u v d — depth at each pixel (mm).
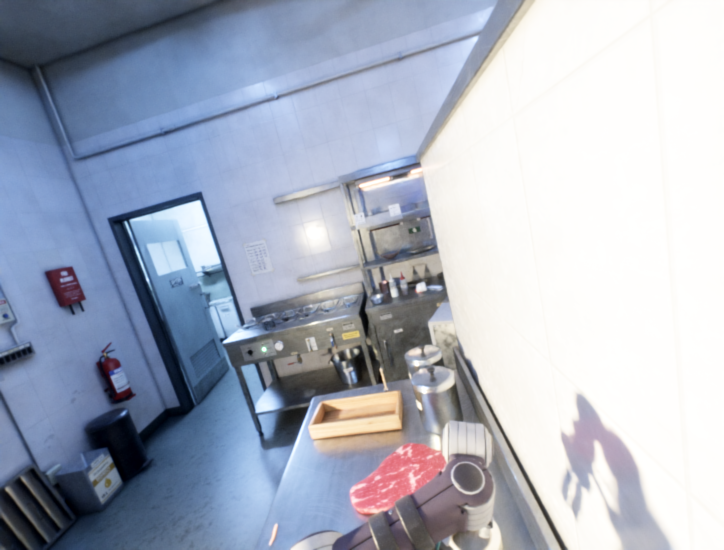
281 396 2941
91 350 2923
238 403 3509
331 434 1123
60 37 2669
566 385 395
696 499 227
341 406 1253
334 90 2793
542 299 407
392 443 1024
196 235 6210
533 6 284
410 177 2856
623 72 205
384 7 2637
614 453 321
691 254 187
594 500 392
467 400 1138
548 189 330
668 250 202
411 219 2718
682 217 187
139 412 3258
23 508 2146
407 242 2976
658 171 196
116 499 2485
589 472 387
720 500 207
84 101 2975
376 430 1092
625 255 241
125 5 2520
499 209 487
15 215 2572
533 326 459
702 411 205
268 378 3415
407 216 2715
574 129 267
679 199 187
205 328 4239
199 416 3445
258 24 2733
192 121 2899
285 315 2914
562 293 352
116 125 2997
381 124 2820
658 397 241
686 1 158
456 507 279
